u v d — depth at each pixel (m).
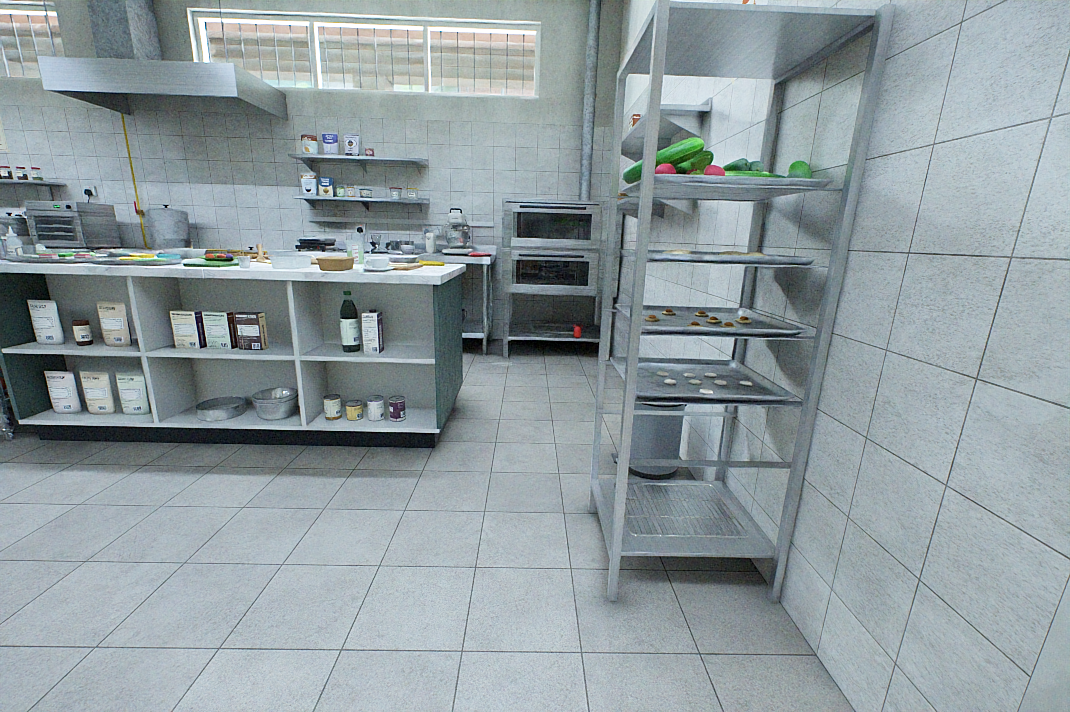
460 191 4.263
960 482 0.791
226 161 4.169
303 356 2.057
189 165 4.173
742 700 1.041
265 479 1.900
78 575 1.351
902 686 0.900
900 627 0.908
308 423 2.159
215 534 1.550
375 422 2.205
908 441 0.900
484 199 4.284
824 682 1.090
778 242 1.387
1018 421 0.701
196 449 2.138
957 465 0.798
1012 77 0.722
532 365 3.707
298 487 1.848
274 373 2.343
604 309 1.537
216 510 1.682
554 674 1.090
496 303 4.532
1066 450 0.638
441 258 3.721
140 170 4.178
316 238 3.853
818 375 1.152
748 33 1.076
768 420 1.419
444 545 1.530
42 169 4.164
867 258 1.021
